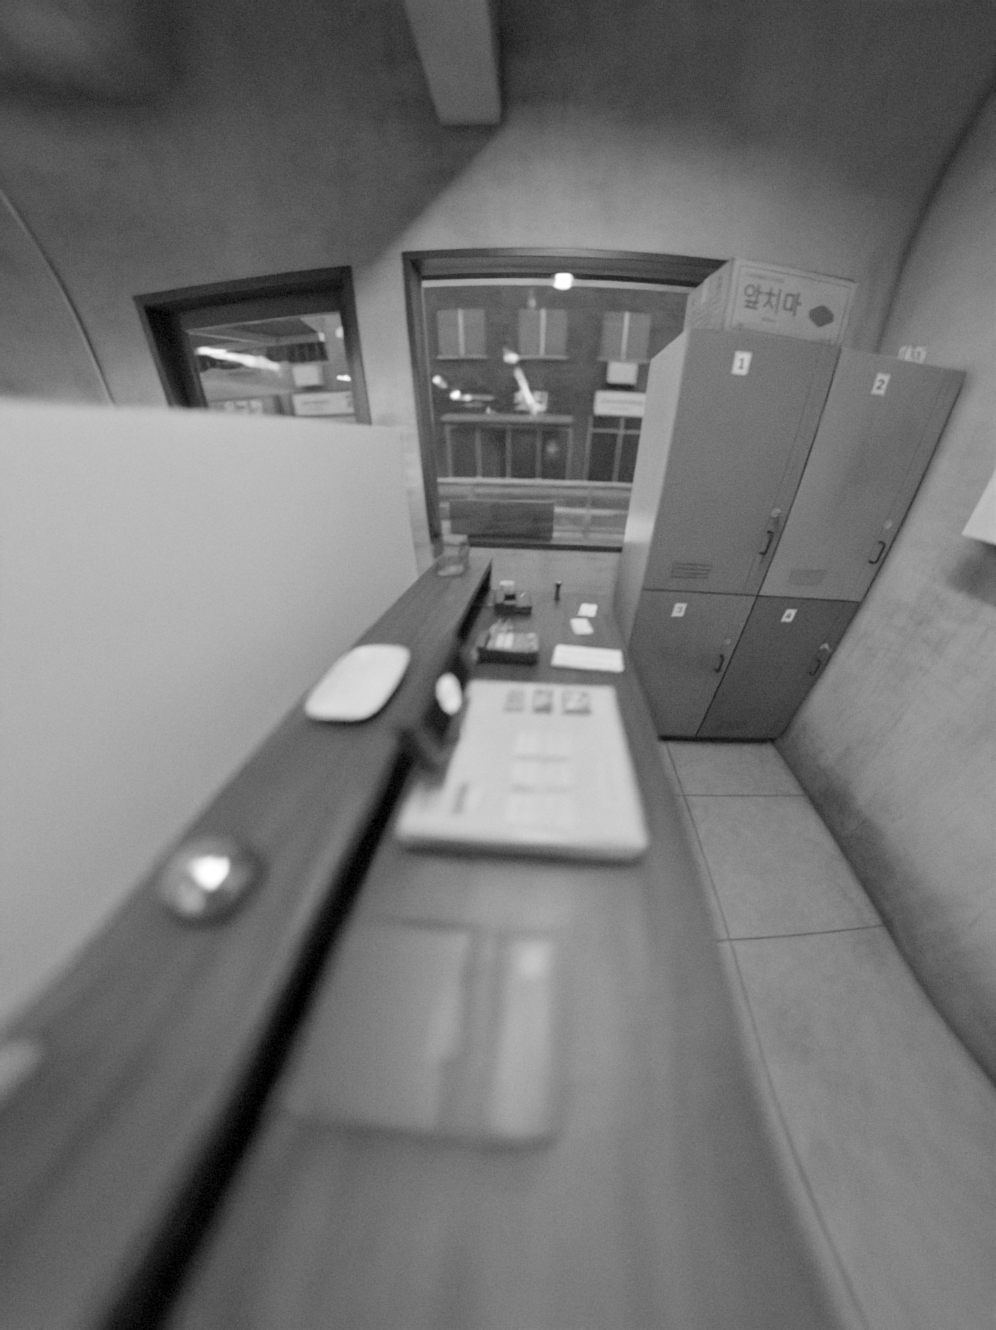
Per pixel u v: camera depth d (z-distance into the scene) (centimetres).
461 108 81.6
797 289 79.3
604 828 41.8
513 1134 16.3
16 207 100.8
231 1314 16.9
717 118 82.4
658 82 79.7
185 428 40.4
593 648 91.8
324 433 71.1
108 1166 14.7
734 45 76.1
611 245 103.3
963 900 74.9
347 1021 21.2
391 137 88.8
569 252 104.8
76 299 114.0
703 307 93.4
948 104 79.4
